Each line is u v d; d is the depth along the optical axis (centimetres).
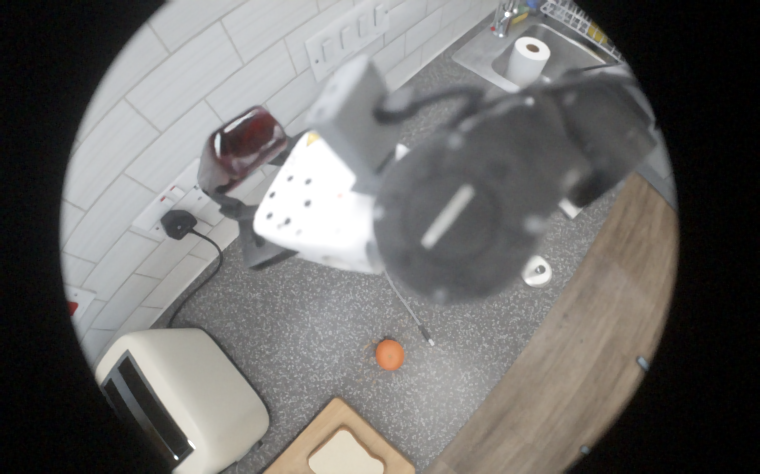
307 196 18.2
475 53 73.2
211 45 30.5
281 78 42.3
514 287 52.8
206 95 34.7
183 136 36.0
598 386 119.8
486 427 119.6
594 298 134.0
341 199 17.0
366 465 41.8
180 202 41.8
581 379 122.1
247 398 44.9
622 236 143.0
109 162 29.5
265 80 40.3
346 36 44.2
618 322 128.7
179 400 33.0
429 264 9.0
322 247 16.7
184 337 45.2
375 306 53.5
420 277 9.2
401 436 45.9
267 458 45.8
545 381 123.7
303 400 48.9
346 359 50.8
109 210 33.3
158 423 32.8
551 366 125.7
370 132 10.8
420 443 45.3
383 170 12.6
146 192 36.7
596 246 142.6
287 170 20.4
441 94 9.0
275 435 47.1
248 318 54.4
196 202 44.5
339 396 48.3
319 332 52.7
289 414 48.2
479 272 8.3
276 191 19.8
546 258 54.1
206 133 38.6
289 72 42.7
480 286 8.3
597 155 11.0
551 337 130.1
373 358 50.6
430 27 62.7
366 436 44.4
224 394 40.9
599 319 130.4
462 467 114.5
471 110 8.8
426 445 45.1
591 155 11.1
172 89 30.5
